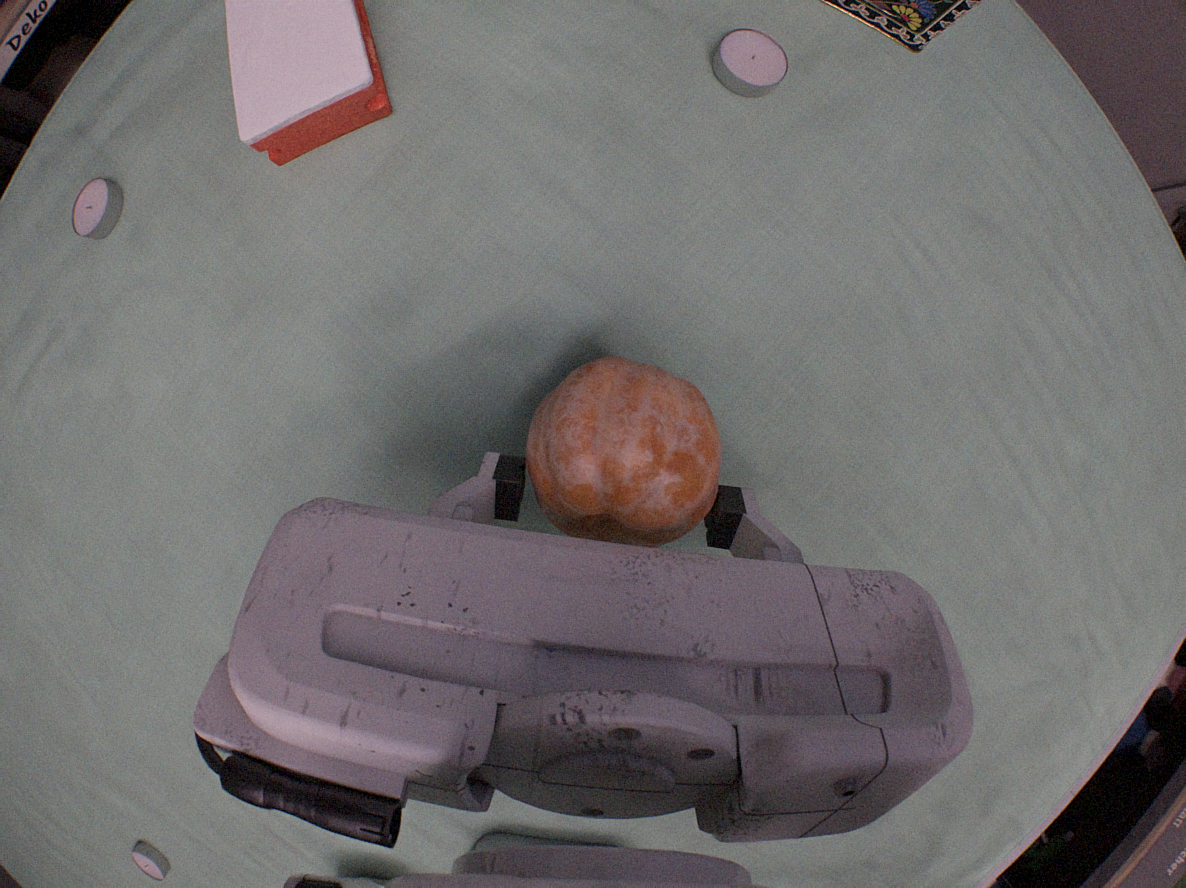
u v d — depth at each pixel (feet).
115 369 0.853
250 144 0.701
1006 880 1.989
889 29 0.827
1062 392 0.975
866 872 1.126
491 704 0.376
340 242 0.860
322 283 0.867
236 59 0.659
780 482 0.957
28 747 0.952
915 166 0.895
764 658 0.440
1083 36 2.251
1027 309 0.945
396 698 0.365
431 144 0.847
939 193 0.904
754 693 0.419
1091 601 1.060
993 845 1.171
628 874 0.251
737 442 0.943
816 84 0.865
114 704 0.945
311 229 0.852
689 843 1.059
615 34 0.835
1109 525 1.033
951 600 1.016
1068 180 0.912
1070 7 2.128
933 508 0.984
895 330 0.934
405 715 0.355
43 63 1.075
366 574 0.453
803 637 0.461
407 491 0.922
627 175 0.874
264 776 0.323
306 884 0.326
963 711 0.375
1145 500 1.037
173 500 0.896
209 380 0.873
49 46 1.022
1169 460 1.031
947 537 0.995
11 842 1.014
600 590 0.480
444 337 0.893
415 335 0.889
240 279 0.854
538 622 0.444
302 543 0.466
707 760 0.369
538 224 0.878
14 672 0.918
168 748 0.966
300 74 0.676
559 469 0.576
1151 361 0.986
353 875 1.035
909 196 0.902
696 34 0.842
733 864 0.280
